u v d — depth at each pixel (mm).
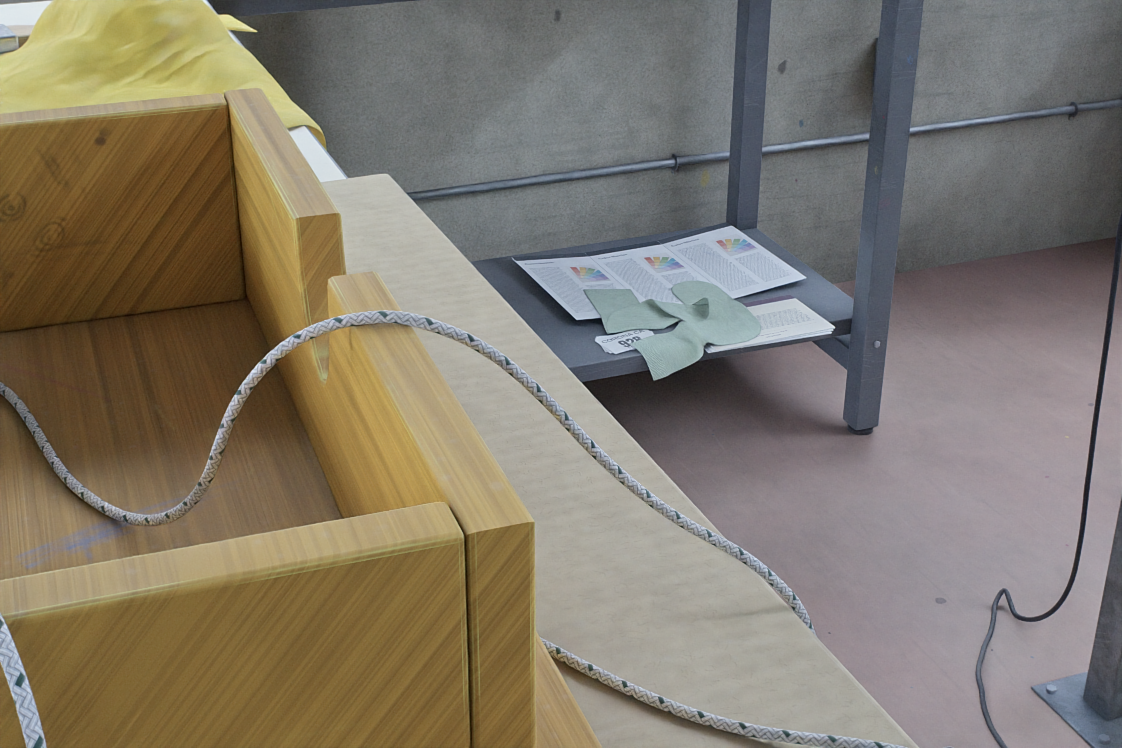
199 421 556
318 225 505
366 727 351
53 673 318
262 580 325
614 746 427
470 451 369
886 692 2035
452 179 2790
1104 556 2318
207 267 635
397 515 344
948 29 3044
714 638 470
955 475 2524
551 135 2825
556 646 461
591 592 491
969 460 2567
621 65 2818
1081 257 3330
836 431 2652
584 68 2793
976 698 2025
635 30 2799
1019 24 3101
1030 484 2500
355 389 440
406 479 391
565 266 2749
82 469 526
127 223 617
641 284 2697
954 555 2319
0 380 583
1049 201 3322
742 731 429
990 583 2255
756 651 465
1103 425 2674
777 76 2947
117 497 510
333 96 2644
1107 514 2422
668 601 487
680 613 482
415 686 350
